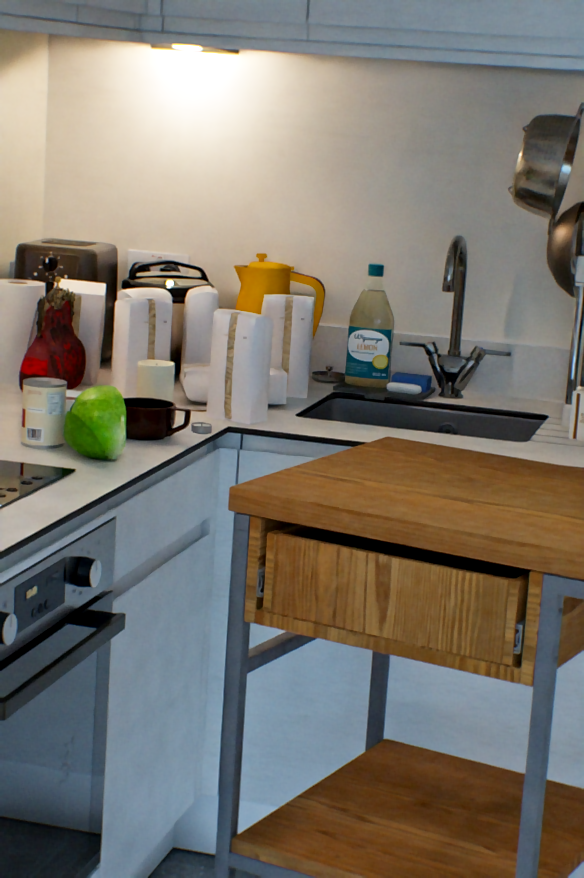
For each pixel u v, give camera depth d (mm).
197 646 3379
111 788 2997
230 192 3968
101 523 2805
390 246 3893
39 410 3033
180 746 3348
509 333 3856
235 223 3977
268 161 3932
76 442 2953
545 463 2774
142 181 4018
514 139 3781
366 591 2398
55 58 4022
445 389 3804
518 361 3850
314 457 3347
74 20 3259
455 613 2338
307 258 3947
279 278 3779
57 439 3057
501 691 3314
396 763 2888
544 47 3390
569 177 3764
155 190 4013
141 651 3065
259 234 3967
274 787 3472
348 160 3884
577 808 2754
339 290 3940
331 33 3493
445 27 3417
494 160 3800
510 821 2688
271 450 3368
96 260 3807
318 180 3910
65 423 2985
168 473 3145
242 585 2495
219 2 3526
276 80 3895
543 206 3519
